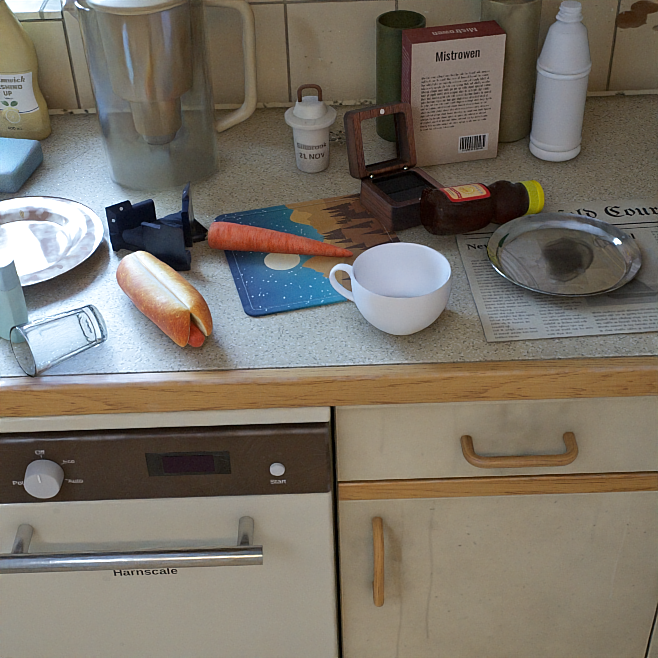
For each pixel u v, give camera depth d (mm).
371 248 1130
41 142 1485
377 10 1469
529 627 1376
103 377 1075
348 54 1507
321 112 1350
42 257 1240
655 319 1122
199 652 1363
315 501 1201
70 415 1123
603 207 1302
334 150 1443
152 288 1107
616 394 1084
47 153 1459
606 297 1155
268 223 1294
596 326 1115
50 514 1206
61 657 1364
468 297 1167
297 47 1499
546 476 1212
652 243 1236
